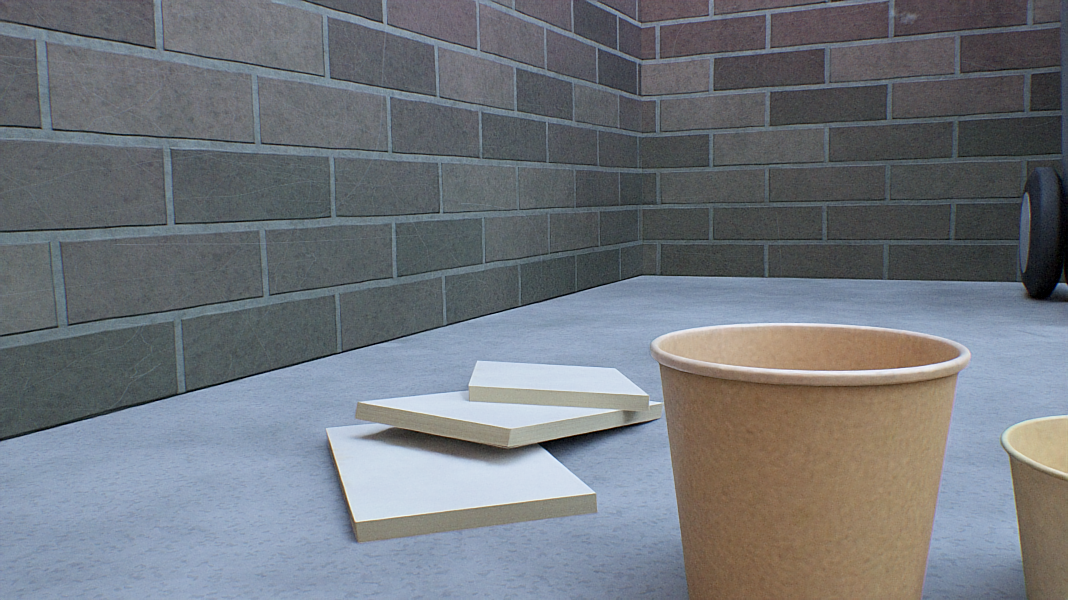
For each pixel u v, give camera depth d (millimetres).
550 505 473
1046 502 332
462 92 1231
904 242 1700
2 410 656
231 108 849
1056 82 1566
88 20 710
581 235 1621
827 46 1722
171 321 793
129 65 746
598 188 1688
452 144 1211
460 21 1220
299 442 638
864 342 392
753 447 312
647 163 1904
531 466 530
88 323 718
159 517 490
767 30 1768
